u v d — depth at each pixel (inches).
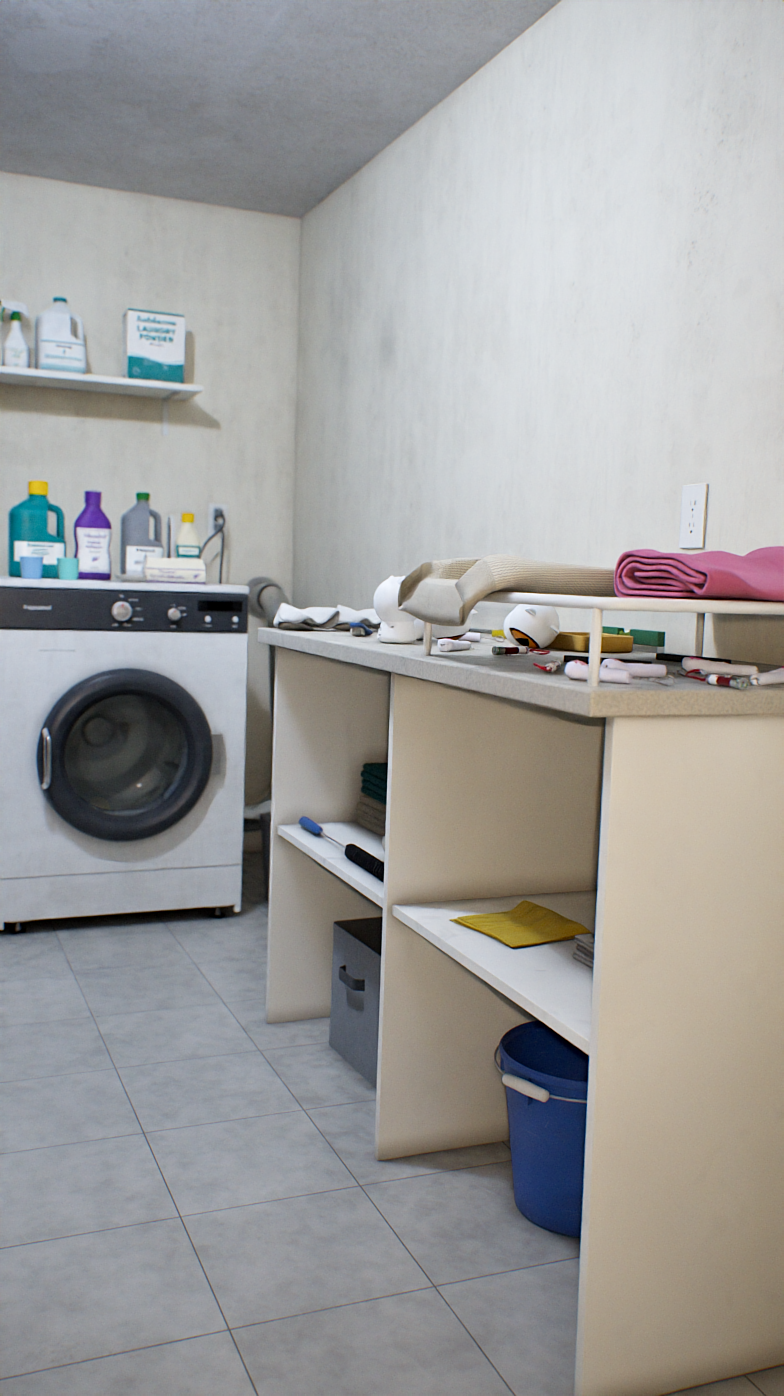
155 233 163.03
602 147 98.58
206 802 139.04
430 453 129.85
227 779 139.69
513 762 85.72
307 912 109.94
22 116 135.94
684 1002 60.09
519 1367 63.60
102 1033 106.27
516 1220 77.83
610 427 97.48
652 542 92.17
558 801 87.42
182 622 135.72
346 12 107.98
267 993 109.64
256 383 170.14
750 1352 63.88
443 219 126.61
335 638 93.25
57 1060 100.27
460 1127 87.13
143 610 133.97
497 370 115.51
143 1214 77.06
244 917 142.91
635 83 94.30
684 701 57.81
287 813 108.25
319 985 111.12
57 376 150.82
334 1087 96.68
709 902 60.05
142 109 132.30
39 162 151.02
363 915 112.05
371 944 106.61
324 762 109.06
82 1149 85.28
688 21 88.17
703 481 86.41
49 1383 61.28
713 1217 62.11
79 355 154.16
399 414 137.69
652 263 92.15
